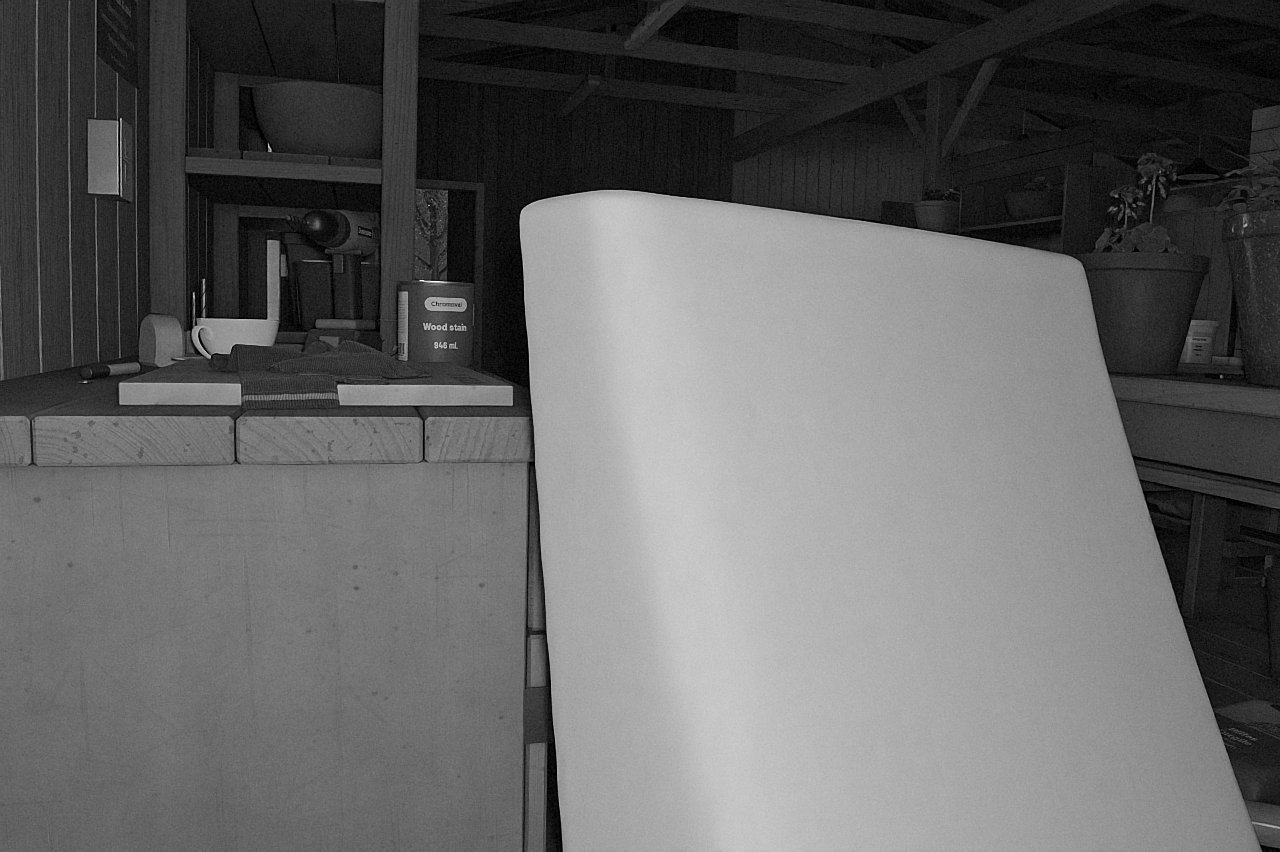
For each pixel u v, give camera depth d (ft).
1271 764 4.730
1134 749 2.156
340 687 2.473
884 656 1.767
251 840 2.446
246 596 2.378
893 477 1.936
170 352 4.107
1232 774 2.406
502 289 29.711
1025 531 2.166
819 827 1.557
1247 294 4.511
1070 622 2.166
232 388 2.519
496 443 2.464
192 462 2.253
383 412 2.489
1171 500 13.326
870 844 1.602
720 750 1.545
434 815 2.586
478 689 2.583
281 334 5.959
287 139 6.185
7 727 2.242
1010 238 17.373
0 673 2.225
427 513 2.490
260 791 2.440
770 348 1.817
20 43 3.485
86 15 4.344
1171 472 6.161
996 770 1.851
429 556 2.504
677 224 1.756
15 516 2.200
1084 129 16.291
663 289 1.703
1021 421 2.287
